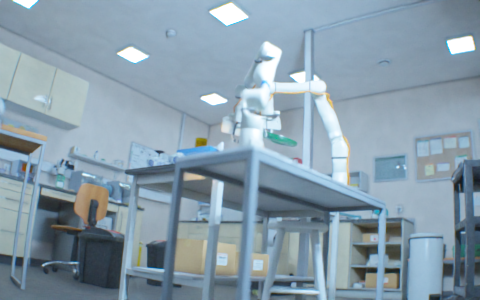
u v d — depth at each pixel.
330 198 2.052
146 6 3.692
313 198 2.086
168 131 6.165
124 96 5.528
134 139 5.599
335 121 2.249
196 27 4.024
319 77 4.865
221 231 5.395
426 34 3.674
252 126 1.556
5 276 2.430
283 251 4.714
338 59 4.408
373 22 3.627
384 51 4.113
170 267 1.401
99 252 3.095
